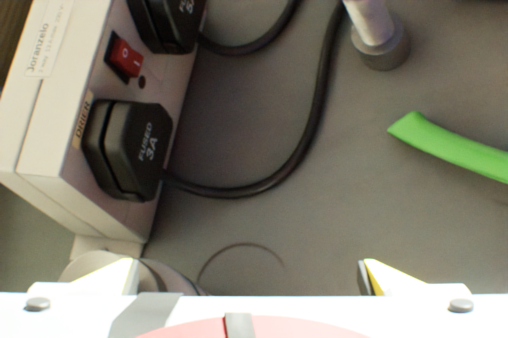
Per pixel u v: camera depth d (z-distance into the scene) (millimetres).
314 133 560
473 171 525
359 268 296
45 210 543
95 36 499
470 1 564
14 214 608
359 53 558
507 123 529
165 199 578
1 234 606
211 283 548
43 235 595
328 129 562
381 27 535
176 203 574
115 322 179
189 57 595
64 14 511
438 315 222
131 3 518
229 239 555
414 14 573
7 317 217
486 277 500
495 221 510
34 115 492
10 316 218
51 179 481
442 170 531
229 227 558
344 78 571
